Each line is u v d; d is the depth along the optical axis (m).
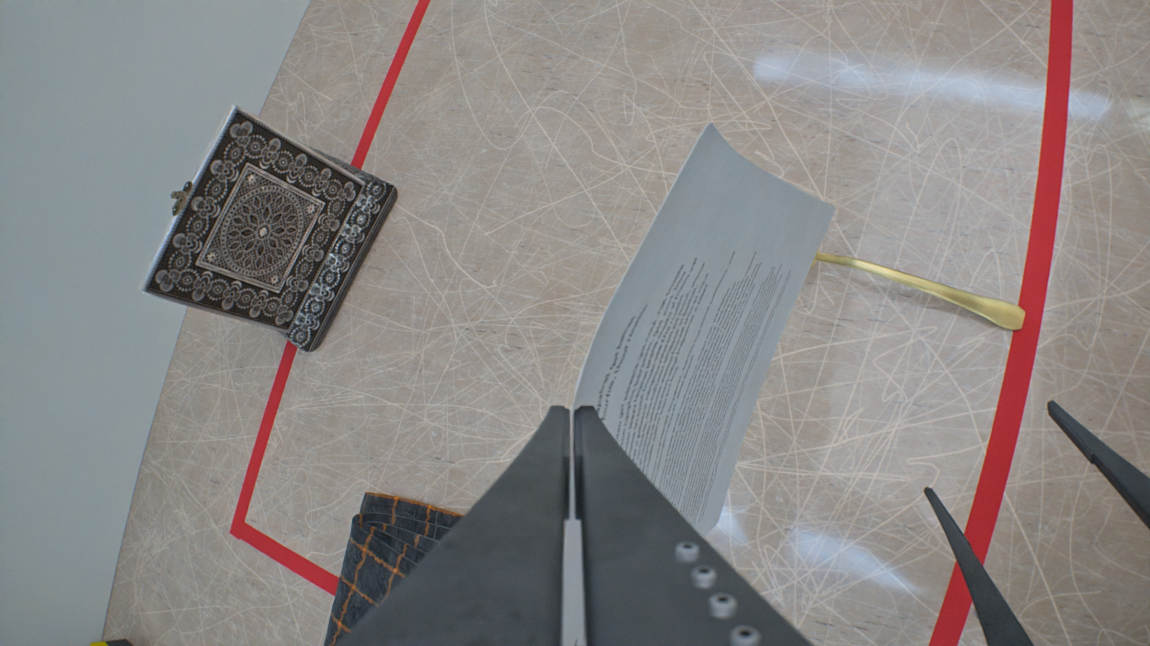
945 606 0.406
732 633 0.057
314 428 0.657
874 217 0.487
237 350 0.731
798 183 0.517
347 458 0.631
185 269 0.506
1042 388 0.412
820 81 0.528
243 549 0.662
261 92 0.813
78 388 0.674
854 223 0.492
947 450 0.430
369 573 0.554
